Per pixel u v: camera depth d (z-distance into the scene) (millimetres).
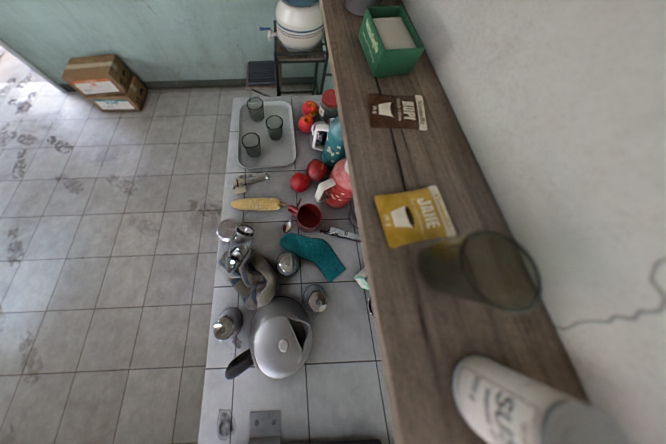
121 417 1143
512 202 305
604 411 221
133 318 1333
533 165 277
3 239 1539
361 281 644
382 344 256
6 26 1578
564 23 242
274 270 678
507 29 303
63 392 1186
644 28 189
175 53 1824
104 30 1630
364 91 426
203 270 1449
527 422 166
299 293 687
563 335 253
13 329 1310
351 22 523
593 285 226
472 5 358
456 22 392
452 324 261
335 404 575
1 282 1421
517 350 250
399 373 241
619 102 204
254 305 646
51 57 1814
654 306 188
